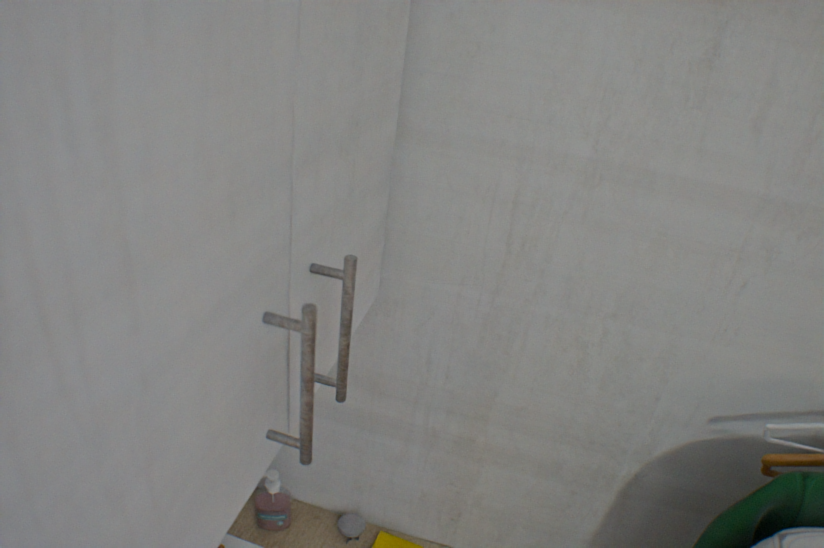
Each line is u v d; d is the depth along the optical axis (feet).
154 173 0.831
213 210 1.035
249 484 1.516
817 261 2.200
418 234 2.674
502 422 3.029
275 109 1.190
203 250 1.031
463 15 2.187
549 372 2.810
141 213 0.822
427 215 2.619
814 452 2.165
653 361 2.625
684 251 2.355
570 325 2.664
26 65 0.553
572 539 3.296
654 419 2.764
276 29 1.100
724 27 1.935
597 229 2.425
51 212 0.641
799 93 1.954
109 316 0.796
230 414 1.303
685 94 2.081
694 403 2.661
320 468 3.600
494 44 2.206
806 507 1.860
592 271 2.516
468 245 2.629
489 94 2.301
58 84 0.603
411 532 3.652
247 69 1.030
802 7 1.830
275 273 1.400
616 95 2.161
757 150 2.089
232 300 1.196
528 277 2.616
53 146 0.620
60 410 0.723
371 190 2.135
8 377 0.621
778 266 2.259
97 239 0.736
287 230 1.416
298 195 1.435
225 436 1.298
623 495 3.037
